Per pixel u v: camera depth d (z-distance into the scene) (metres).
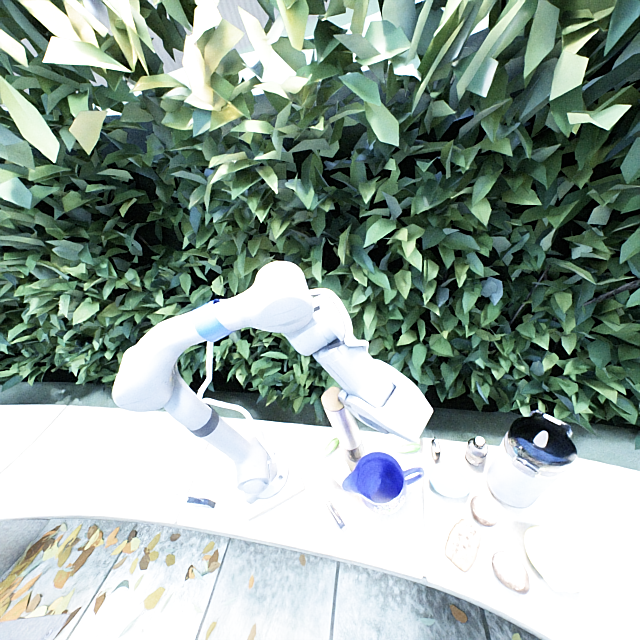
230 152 0.535
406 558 0.646
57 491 0.903
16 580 1.351
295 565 1.138
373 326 0.749
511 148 0.499
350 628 1.028
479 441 0.655
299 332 0.427
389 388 0.500
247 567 1.166
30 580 1.334
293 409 1.079
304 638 1.038
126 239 0.773
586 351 0.820
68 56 0.394
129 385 0.405
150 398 0.426
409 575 0.634
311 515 0.725
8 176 0.611
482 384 0.956
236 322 0.392
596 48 0.433
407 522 0.680
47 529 1.433
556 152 0.538
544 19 0.369
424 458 0.751
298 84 0.375
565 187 0.585
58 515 0.868
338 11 0.396
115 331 1.042
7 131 0.564
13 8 0.492
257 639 1.063
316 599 1.076
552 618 0.586
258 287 0.387
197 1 0.413
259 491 0.676
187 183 0.673
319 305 0.416
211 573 1.175
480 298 0.851
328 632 1.033
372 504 0.629
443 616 1.007
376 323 0.770
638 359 0.781
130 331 0.987
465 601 1.015
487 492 0.686
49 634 1.223
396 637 1.002
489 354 0.894
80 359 1.121
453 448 0.752
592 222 0.596
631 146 0.515
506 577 0.585
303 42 0.410
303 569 1.127
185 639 1.110
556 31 0.403
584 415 0.876
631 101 0.519
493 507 0.641
